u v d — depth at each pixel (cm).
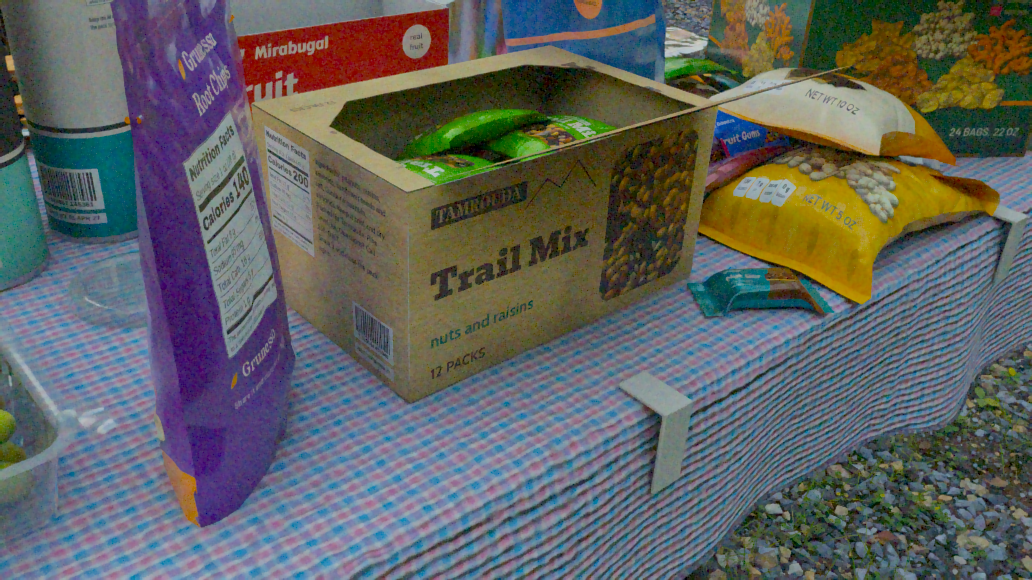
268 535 40.3
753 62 87.1
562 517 46.6
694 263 64.4
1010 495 157.5
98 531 40.1
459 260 47.1
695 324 57.4
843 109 63.0
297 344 53.3
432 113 61.2
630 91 61.7
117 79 58.6
